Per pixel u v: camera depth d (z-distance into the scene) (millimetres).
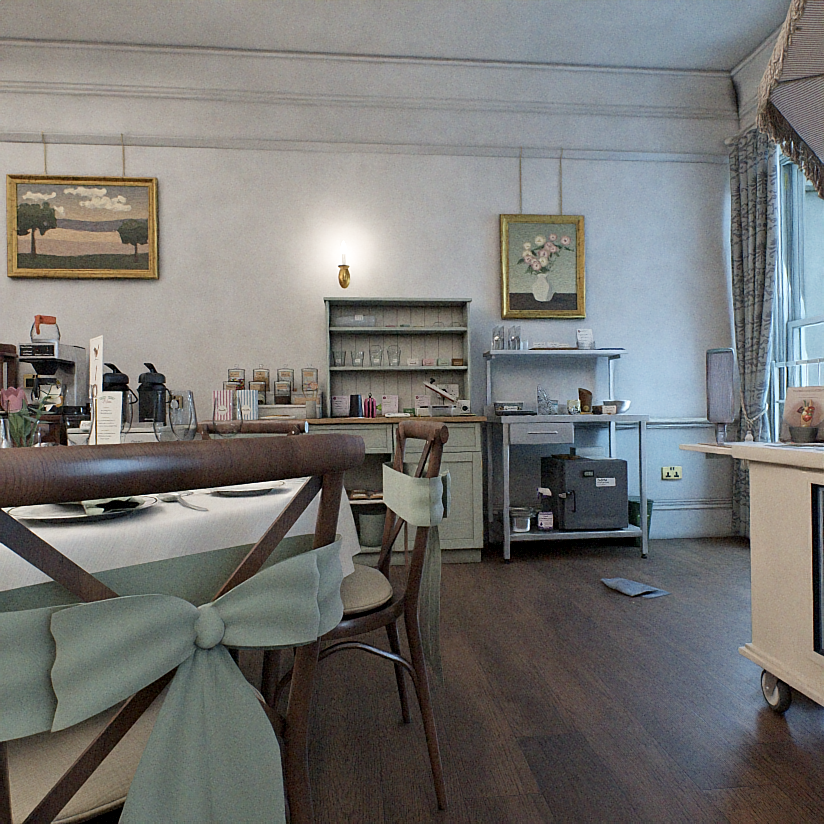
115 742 619
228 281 3778
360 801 1353
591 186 4016
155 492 572
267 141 3778
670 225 4070
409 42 3555
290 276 3816
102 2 3176
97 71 3649
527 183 3973
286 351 3812
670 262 4069
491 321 3944
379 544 3440
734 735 1605
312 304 3829
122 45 3529
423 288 3900
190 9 3240
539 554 3635
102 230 3681
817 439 1956
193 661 605
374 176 3872
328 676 1995
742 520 3969
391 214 3882
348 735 1630
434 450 1318
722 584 2972
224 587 685
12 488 494
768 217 3644
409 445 3386
